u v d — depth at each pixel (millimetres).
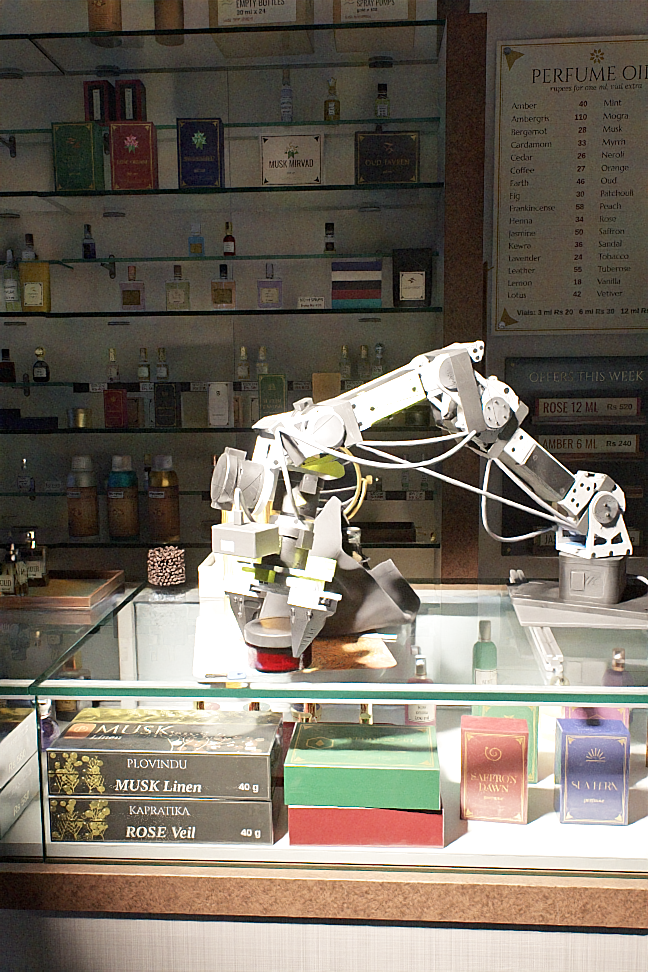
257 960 1048
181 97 2335
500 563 2454
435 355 1119
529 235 2312
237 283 2391
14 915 1061
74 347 2443
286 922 1040
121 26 2141
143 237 2390
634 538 2310
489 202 2326
